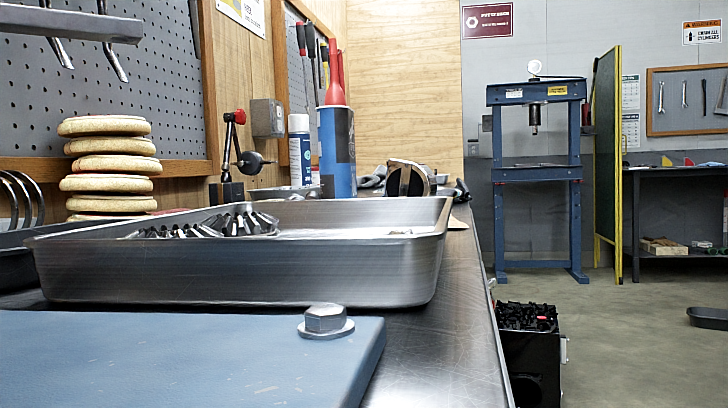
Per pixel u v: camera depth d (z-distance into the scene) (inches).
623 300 135.48
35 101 25.41
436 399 6.21
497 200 167.61
